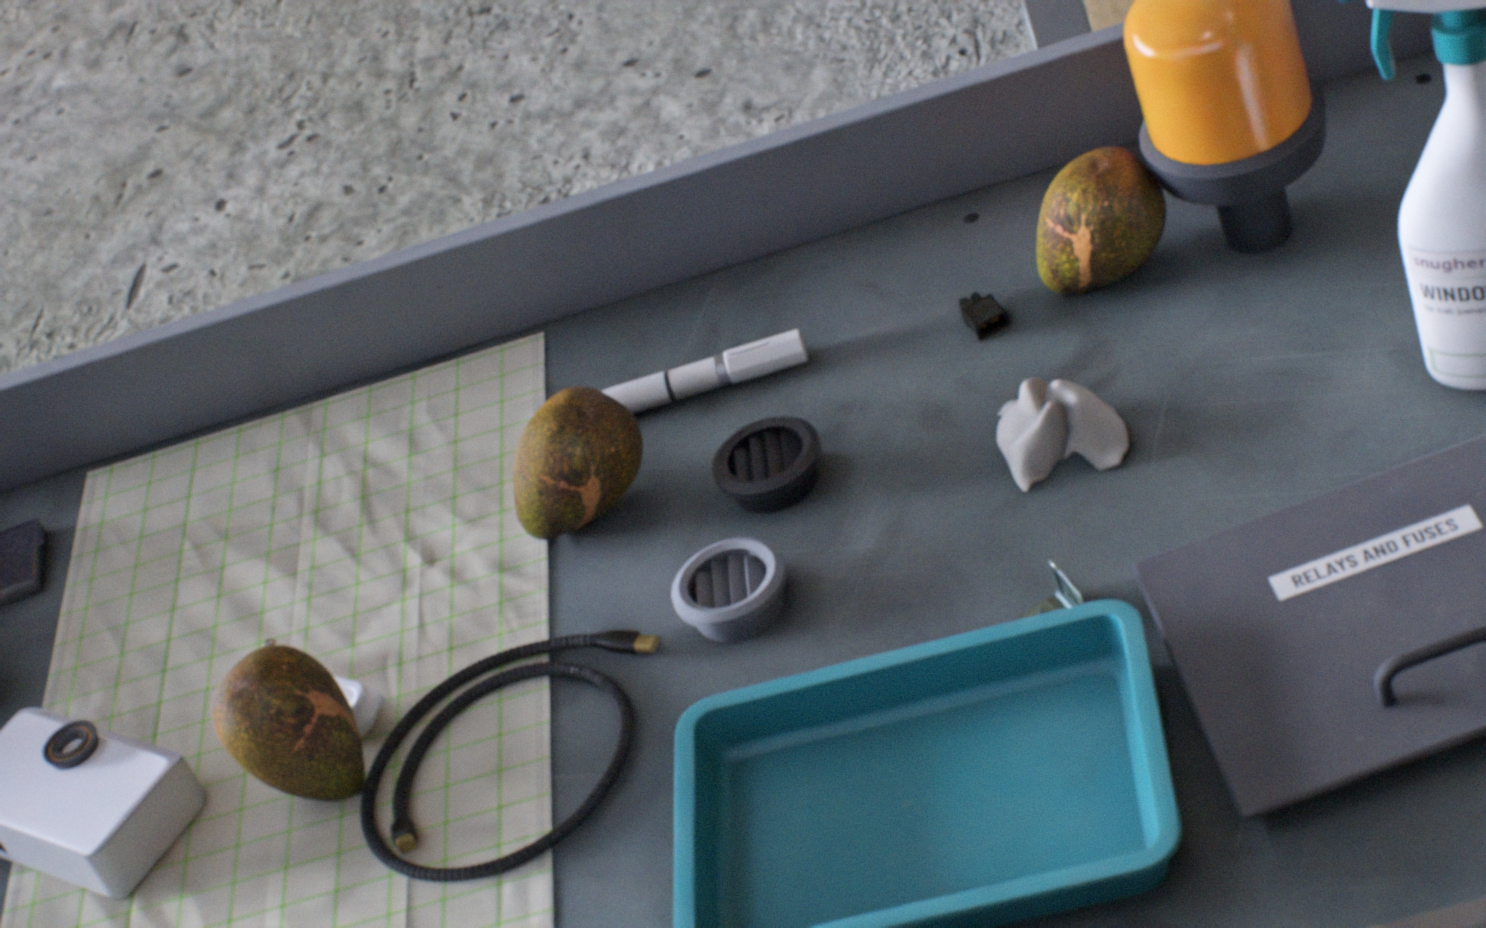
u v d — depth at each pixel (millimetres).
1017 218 1799
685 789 1452
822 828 1444
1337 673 1390
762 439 1684
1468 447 1481
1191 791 1389
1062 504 1579
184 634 1745
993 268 1767
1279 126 1612
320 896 1528
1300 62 1615
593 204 1823
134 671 1733
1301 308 1642
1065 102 1799
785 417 1677
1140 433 1604
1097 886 1338
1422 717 1351
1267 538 1478
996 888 1335
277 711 1536
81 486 1909
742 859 1445
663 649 1594
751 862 1442
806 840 1441
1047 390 1608
